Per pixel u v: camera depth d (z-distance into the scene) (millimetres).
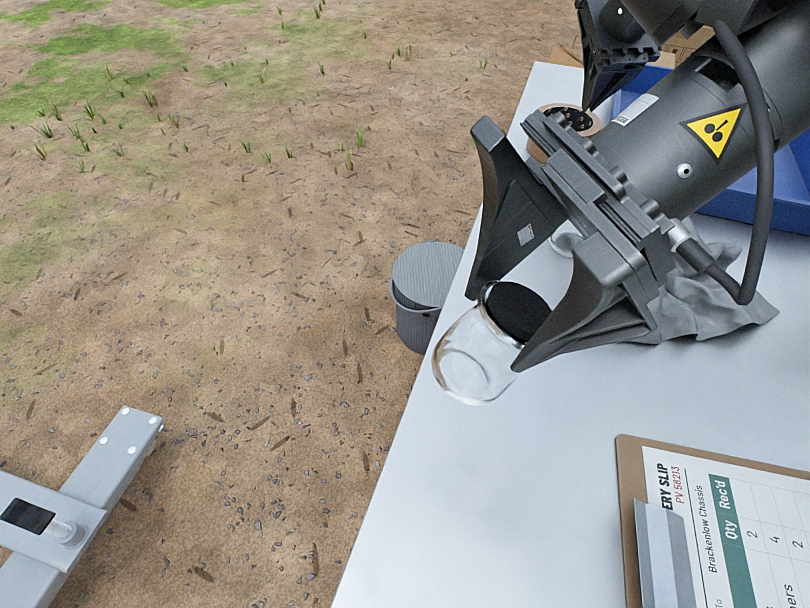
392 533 345
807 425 405
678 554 326
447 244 1417
